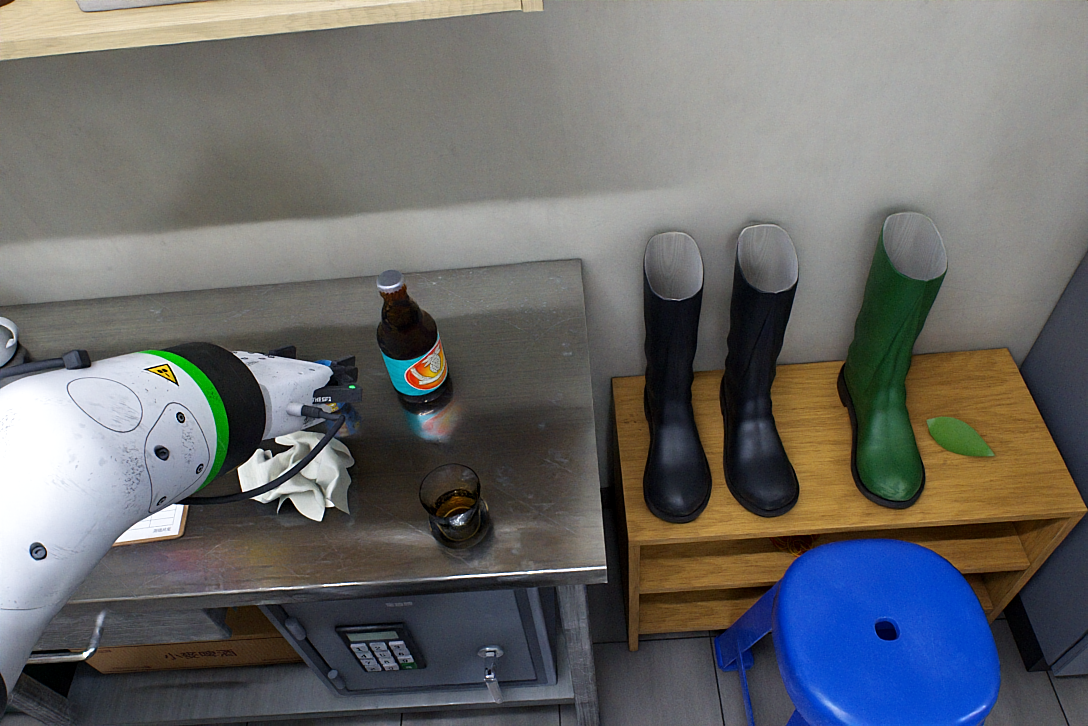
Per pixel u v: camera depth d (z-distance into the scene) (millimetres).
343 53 982
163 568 980
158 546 999
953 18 970
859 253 1257
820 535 1438
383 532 985
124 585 970
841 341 1415
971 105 1062
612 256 1247
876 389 1272
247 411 590
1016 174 1149
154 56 978
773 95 1042
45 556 463
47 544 458
